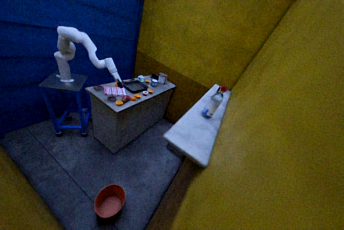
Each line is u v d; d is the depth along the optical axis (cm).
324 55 22.9
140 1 191.8
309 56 27.9
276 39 83.1
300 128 17.7
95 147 168.7
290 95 25.3
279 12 128.2
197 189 44.1
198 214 31.1
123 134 160.6
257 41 145.8
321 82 19.4
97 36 169.3
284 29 78.1
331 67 19.4
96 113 147.0
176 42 194.1
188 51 190.3
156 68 232.2
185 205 45.7
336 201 9.8
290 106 23.0
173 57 206.5
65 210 112.9
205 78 193.6
